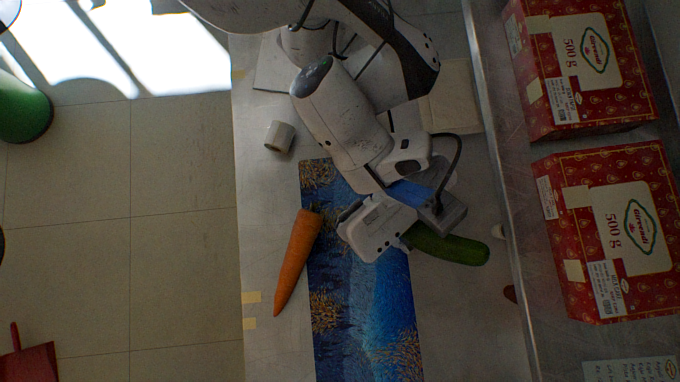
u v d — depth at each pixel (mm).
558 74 432
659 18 454
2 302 1641
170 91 1835
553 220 428
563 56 436
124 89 1836
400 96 493
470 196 848
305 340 787
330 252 820
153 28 1901
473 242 538
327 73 424
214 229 1706
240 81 900
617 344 420
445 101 883
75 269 1669
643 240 395
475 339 789
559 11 447
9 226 1705
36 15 1913
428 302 803
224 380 1583
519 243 442
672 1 436
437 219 411
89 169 1758
